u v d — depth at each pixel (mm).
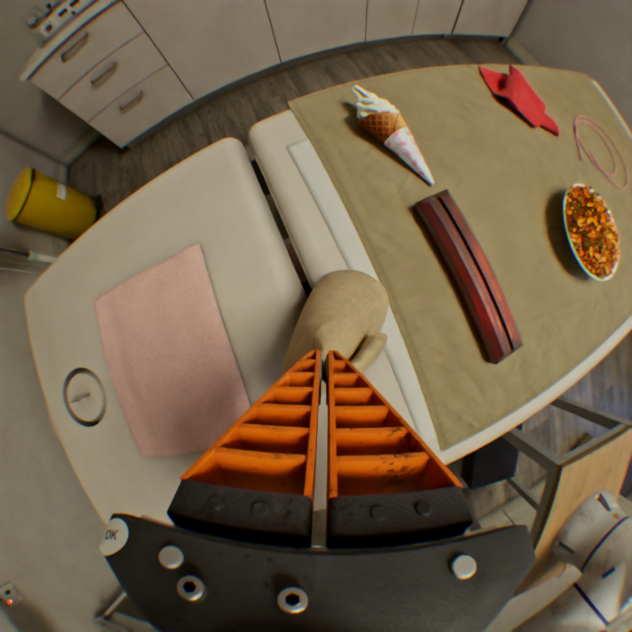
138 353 384
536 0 433
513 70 286
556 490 302
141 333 384
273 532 51
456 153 346
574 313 319
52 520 550
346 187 363
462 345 342
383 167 358
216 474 78
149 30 551
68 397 419
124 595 546
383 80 359
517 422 332
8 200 693
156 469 390
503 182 337
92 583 502
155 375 380
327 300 239
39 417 756
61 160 1204
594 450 295
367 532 50
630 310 296
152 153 1197
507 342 302
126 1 362
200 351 372
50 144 1027
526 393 328
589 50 415
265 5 649
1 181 713
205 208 386
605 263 268
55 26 289
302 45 939
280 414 102
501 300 304
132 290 385
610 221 257
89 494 413
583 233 273
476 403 338
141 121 1016
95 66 570
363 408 100
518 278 334
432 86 350
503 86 313
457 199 346
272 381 370
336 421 102
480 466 764
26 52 359
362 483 78
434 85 349
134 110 924
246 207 379
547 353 325
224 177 384
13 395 658
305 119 371
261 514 55
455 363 343
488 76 329
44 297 430
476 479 764
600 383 913
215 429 367
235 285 378
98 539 701
